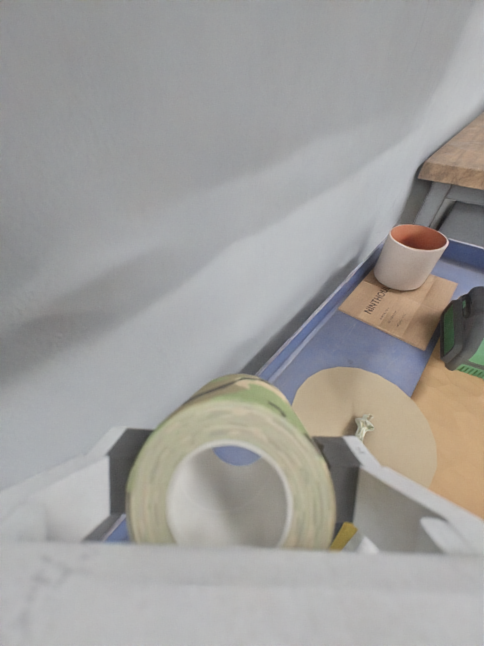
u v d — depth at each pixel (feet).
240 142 0.564
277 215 0.809
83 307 0.472
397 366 1.071
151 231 0.503
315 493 0.194
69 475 0.197
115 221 0.442
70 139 0.346
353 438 0.272
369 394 0.987
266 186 0.701
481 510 0.733
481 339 0.925
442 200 1.975
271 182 0.709
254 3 0.444
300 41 0.556
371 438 0.876
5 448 0.488
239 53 0.466
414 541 0.189
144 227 0.488
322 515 0.192
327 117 0.763
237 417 0.203
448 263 1.533
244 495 0.284
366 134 1.012
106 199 0.415
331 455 0.242
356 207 1.324
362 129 0.966
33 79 0.296
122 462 0.227
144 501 0.200
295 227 0.935
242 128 0.550
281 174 0.726
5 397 0.443
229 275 0.768
